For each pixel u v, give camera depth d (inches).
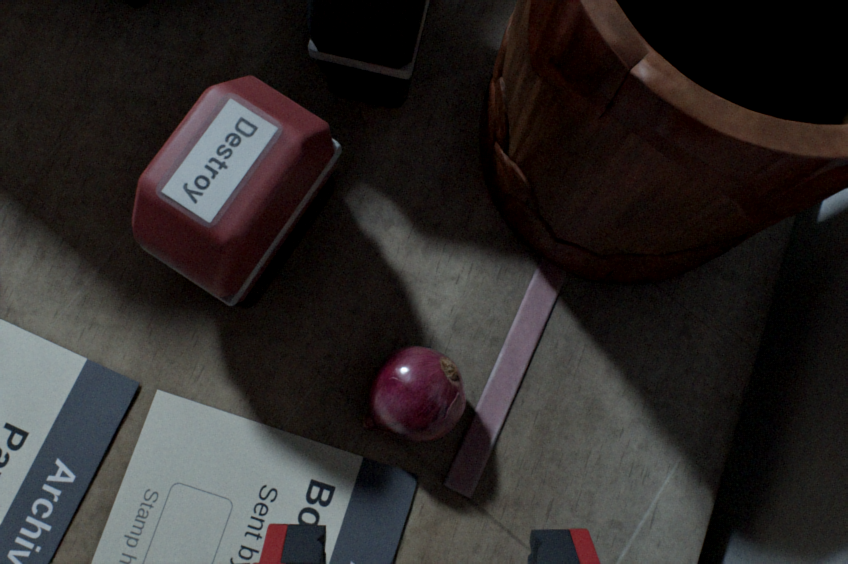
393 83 12.10
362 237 12.84
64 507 11.77
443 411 11.14
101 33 13.37
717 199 8.46
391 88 12.86
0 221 12.65
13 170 12.83
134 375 12.25
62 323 12.37
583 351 12.60
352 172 13.05
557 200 10.65
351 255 12.77
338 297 12.62
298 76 13.35
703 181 7.86
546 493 12.13
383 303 12.63
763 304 12.87
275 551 7.65
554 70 8.28
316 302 12.59
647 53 6.99
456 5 13.74
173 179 9.72
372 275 12.71
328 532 11.87
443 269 12.78
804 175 7.30
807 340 12.57
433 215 12.96
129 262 12.60
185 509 11.85
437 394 11.09
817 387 11.70
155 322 12.43
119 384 12.15
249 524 11.86
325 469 12.06
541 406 12.40
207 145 9.83
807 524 10.60
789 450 11.83
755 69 12.42
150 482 11.89
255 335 12.45
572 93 8.35
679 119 7.01
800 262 13.91
